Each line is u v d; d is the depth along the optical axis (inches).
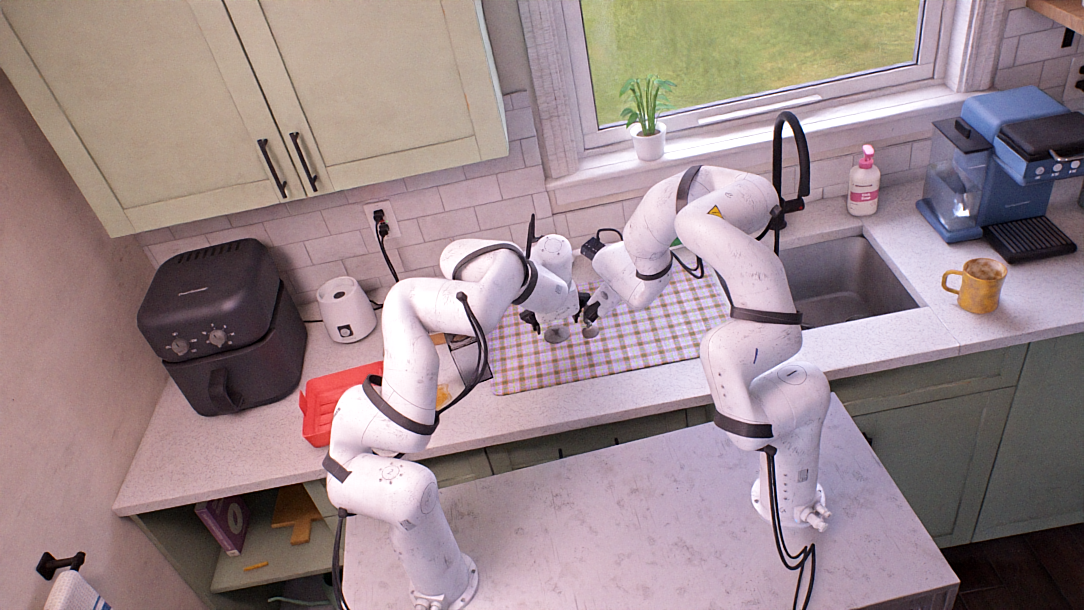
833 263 79.98
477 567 53.62
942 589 46.97
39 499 57.57
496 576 52.79
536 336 72.61
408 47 55.96
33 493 57.09
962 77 75.22
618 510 55.20
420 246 81.02
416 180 76.20
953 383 66.87
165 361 68.71
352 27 54.72
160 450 69.84
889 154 79.35
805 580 48.59
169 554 71.26
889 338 64.41
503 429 64.23
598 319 72.92
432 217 78.98
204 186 61.27
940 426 70.57
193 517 76.44
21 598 54.02
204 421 71.88
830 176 80.34
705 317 70.41
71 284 66.19
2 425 55.42
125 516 67.25
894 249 73.34
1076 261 67.58
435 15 54.74
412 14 54.55
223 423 71.18
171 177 60.53
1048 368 67.03
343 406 46.07
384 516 45.12
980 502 78.13
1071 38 73.06
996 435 71.64
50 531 58.04
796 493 49.95
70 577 55.01
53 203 65.93
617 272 57.28
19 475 56.08
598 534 53.94
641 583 50.45
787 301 43.98
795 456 47.62
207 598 76.13
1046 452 74.48
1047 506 80.25
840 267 80.34
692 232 43.65
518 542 54.61
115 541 65.26
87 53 54.15
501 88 71.60
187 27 53.69
